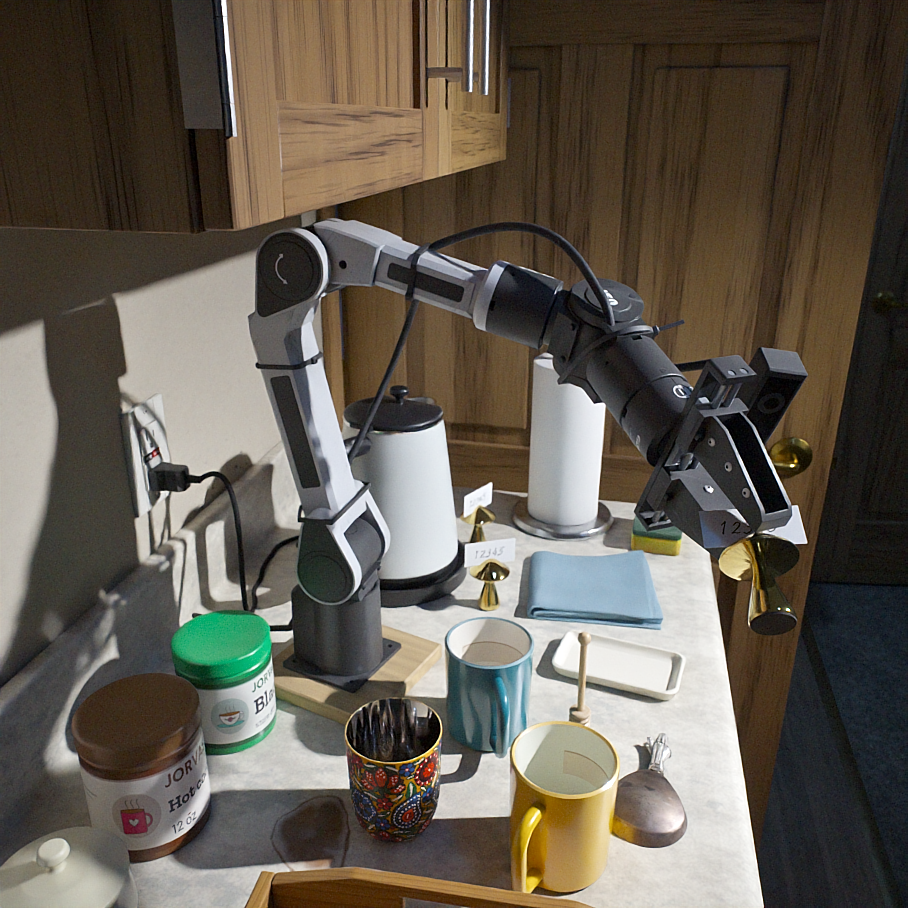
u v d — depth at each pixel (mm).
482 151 926
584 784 668
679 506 583
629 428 598
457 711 757
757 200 1196
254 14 368
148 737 620
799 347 1250
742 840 671
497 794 715
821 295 1217
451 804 704
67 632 763
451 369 1401
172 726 631
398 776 624
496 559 973
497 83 1011
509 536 1160
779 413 589
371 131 540
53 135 368
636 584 1013
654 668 873
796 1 1097
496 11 978
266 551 1115
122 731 626
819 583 2816
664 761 745
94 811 640
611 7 1152
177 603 924
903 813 1880
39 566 726
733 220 1213
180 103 351
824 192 1169
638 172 1228
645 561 1060
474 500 1096
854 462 2645
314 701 803
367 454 951
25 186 379
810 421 1285
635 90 1191
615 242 1261
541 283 655
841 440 2622
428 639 928
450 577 1010
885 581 2790
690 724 799
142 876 636
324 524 758
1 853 655
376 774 625
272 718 784
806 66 1130
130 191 370
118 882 550
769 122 1157
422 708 684
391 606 986
